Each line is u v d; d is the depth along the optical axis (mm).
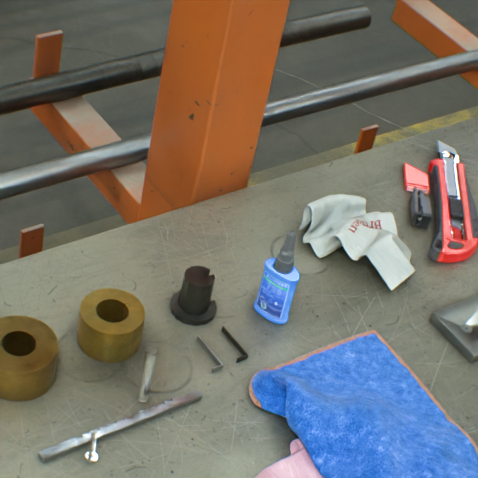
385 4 3654
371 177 1440
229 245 1302
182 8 1284
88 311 1134
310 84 3236
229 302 1235
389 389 1174
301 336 1217
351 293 1278
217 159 1354
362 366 1193
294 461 1077
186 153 1360
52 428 1072
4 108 1583
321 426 1084
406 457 1090
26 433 1062
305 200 1384
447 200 1406
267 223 1341
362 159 1464
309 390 1121
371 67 3359
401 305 1278
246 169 1398
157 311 1207
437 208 1395
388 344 1223
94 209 2695
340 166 1445
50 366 1082
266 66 1301
